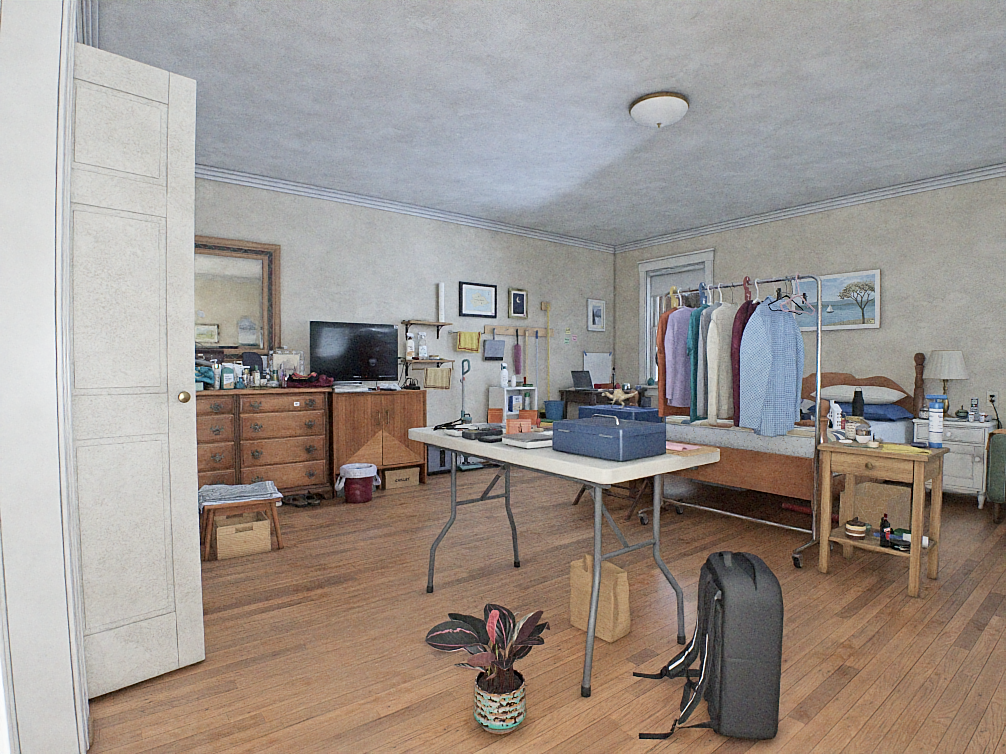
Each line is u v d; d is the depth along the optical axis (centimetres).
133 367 162.6
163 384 169.3
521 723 150.6
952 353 387.3
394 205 492.9
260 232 424.9
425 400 459.6
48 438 124.5
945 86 272.2
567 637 200.3
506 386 553.0
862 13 216.8
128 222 160.5
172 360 170.8
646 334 646.8
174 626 171.8
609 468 151.5
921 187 418.8
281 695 162.2
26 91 119.4
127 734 141.1
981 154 360.1
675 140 354.6
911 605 219.8
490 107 310.0
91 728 140.3
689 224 570.4
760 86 281.4
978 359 393.9
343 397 415.9
